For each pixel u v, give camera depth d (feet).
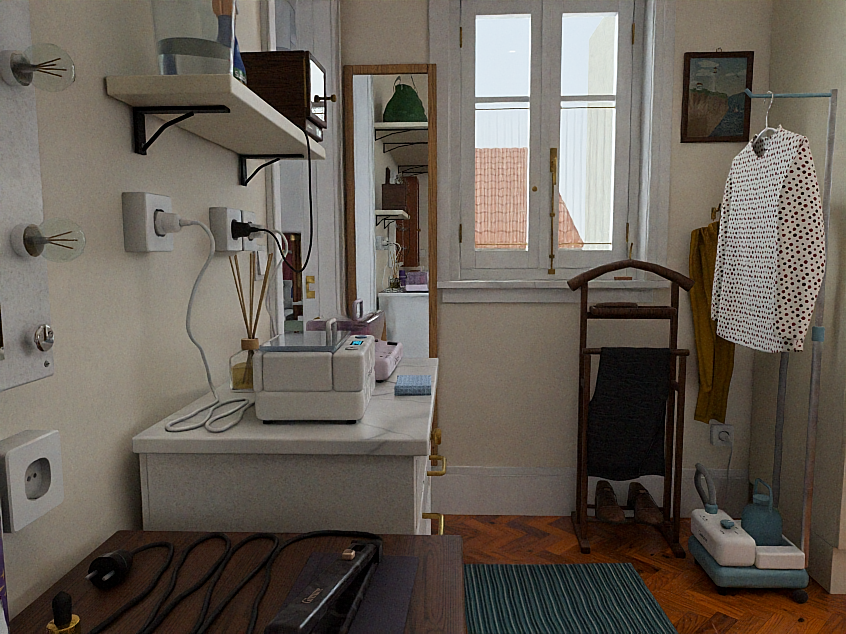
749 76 8.045
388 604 2.114
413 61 8.270
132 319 2.995
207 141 3.911
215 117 3.213
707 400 8.415
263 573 2.346
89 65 2.640
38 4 2.315
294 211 8.436
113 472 2.827
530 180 8.738
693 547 7.320
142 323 3.091
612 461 7.731
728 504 8.676
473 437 8.787
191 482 2.882
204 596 2.192
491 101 8.683
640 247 8.619
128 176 2.958
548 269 8.815
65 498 2.476
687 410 8.618
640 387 7.603
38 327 1.997
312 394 2.988
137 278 3.042
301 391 2.991
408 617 2.061
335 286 8.209
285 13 8.706
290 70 4.053
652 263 7.874
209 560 2.446
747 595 6.763
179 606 2.131
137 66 3.042
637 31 8.484
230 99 2.832
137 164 3.042
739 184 6.734
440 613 2.083
